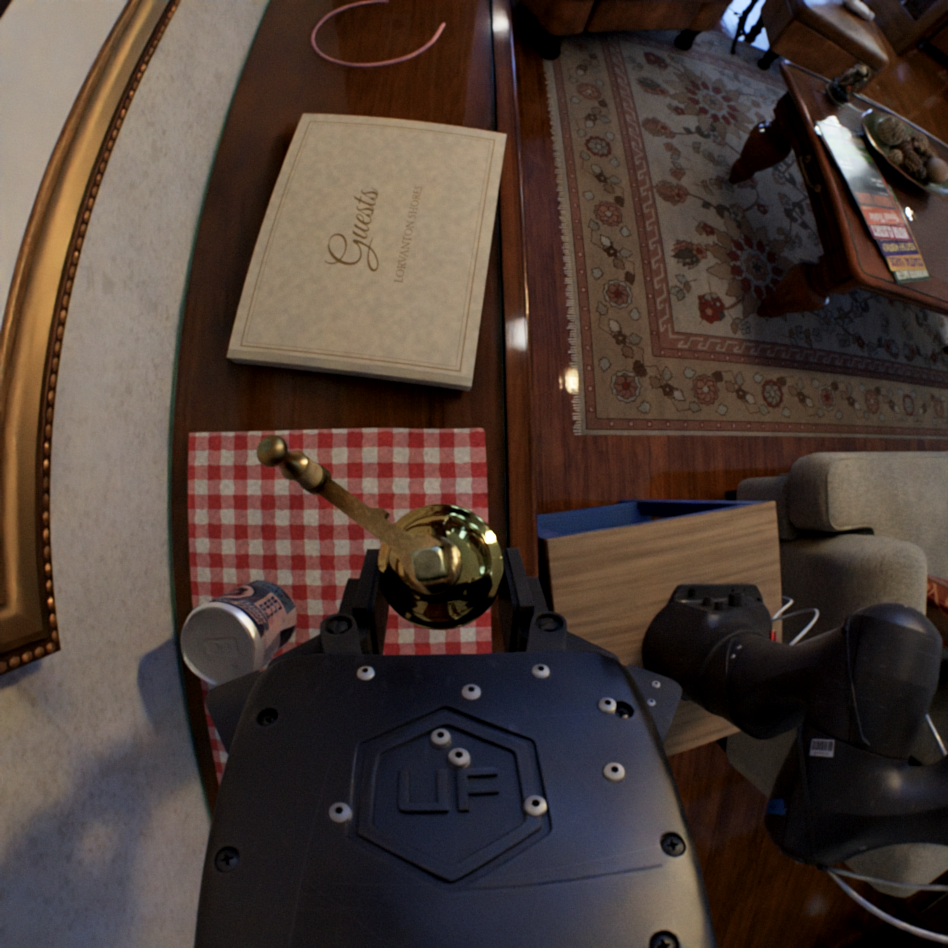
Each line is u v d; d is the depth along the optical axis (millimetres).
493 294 475
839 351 1414
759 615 565
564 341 1276
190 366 428
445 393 461
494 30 505
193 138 389
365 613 146
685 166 1387
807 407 1370
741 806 1243
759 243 1400
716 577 644
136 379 354
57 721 212
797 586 934
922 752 620
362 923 50
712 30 1512
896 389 1450
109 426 316
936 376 1503
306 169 433
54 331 207
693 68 1456
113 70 202
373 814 71
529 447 462
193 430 424
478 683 104
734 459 1320
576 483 1249
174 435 421
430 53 494
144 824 273
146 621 354
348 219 434
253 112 457
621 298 1304
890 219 866
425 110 485
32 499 191
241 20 414
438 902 55
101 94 200
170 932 243
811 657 352
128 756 282
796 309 1174
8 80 128
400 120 451
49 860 159
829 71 1354
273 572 416
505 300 471
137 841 255
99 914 178
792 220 1438
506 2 513
